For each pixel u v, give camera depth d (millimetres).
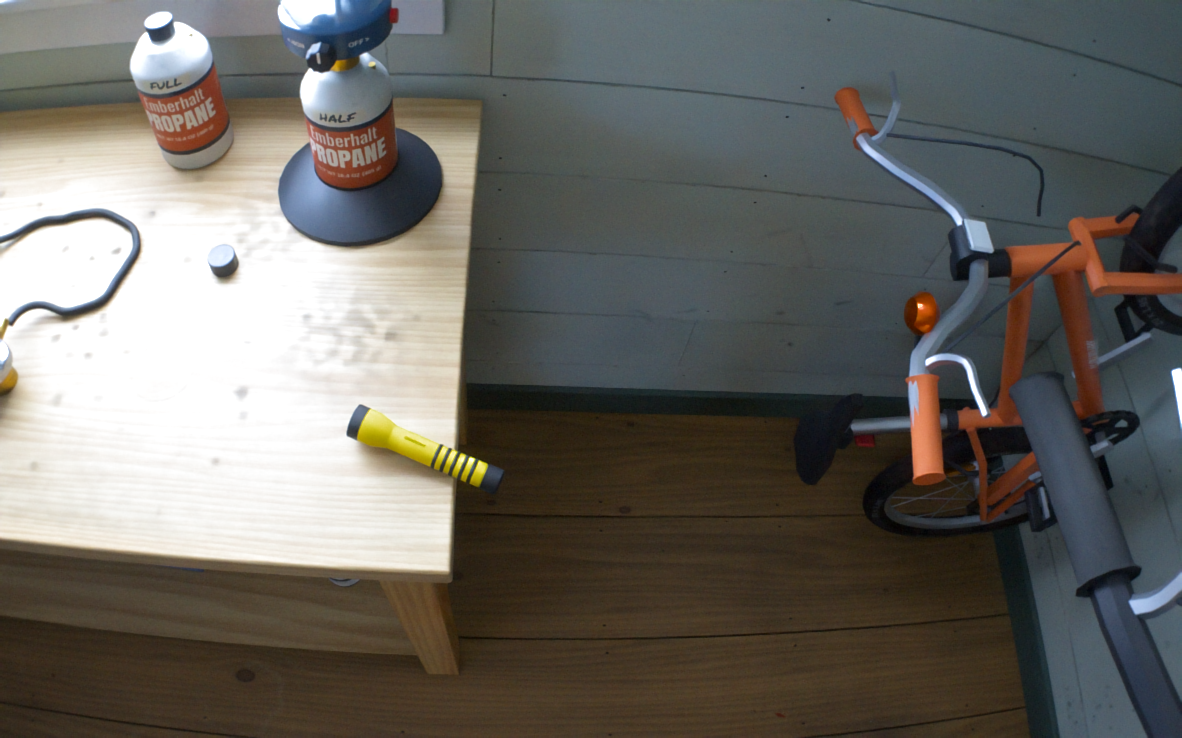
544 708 1462
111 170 875
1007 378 1064
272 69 950
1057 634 1492
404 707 1428
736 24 923
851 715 1511
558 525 1659
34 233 814
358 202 841
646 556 1646
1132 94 979
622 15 912
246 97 987
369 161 815
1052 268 829
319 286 820
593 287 1415
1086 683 1373
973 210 1231
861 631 1607
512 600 1565
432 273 845
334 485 711
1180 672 1121
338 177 824
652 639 1556
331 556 677
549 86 1011
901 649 1594
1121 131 1047
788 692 1526
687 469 1760
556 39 942
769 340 1585
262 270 822
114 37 850
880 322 1534
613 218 1252
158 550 654
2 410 697
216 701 1377
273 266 826
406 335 801
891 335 1577
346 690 1429
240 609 1287
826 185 1186
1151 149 1075
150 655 1399
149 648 1405
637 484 1728
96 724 1308
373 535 692
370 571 678
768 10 903
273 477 706
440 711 1434
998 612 1658
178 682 1382
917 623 1637
